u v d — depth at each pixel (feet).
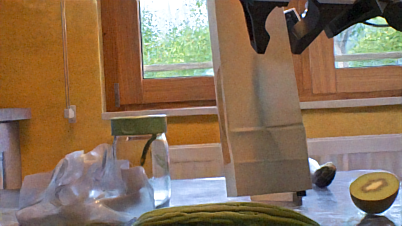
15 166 8.978
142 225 3.030
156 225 3.013
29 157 9.284
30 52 9.276
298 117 3.131
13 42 9.279
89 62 9.261
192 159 8.898
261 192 3.097
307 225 2.955
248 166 3.104
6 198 4.935
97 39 9.257
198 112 9.139
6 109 8.163
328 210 3.656
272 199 4.102
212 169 8.901
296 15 3.925
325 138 8.873
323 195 4.230
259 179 3.101
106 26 9.582
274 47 3.167
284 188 3.104
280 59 3.158
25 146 9.285
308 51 9.531
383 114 9.190
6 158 8.619
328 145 8.863
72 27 9.263
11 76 9.282
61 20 8.960
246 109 3.138
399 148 8.846
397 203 3.768
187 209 3.001
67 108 9.271
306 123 9.210
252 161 3.105
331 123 9.204
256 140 3.123
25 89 9.280
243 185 3.097
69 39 9.264
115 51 9.582
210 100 9.561
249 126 3.128
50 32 9.269
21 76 9.280
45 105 9.276
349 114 9.198
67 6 9.262
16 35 9.278
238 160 3.104
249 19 3.095
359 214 3.481
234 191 3.164
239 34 3.178
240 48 3.170
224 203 3.001
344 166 8.877
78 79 9.265
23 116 8.859
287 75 3.148
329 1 3.045
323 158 8.873
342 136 9.202
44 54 9.272
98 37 9.267
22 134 9.284
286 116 3.136
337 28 3.639
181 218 2.992
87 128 9.267
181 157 8.900
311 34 3.156
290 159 3.113
